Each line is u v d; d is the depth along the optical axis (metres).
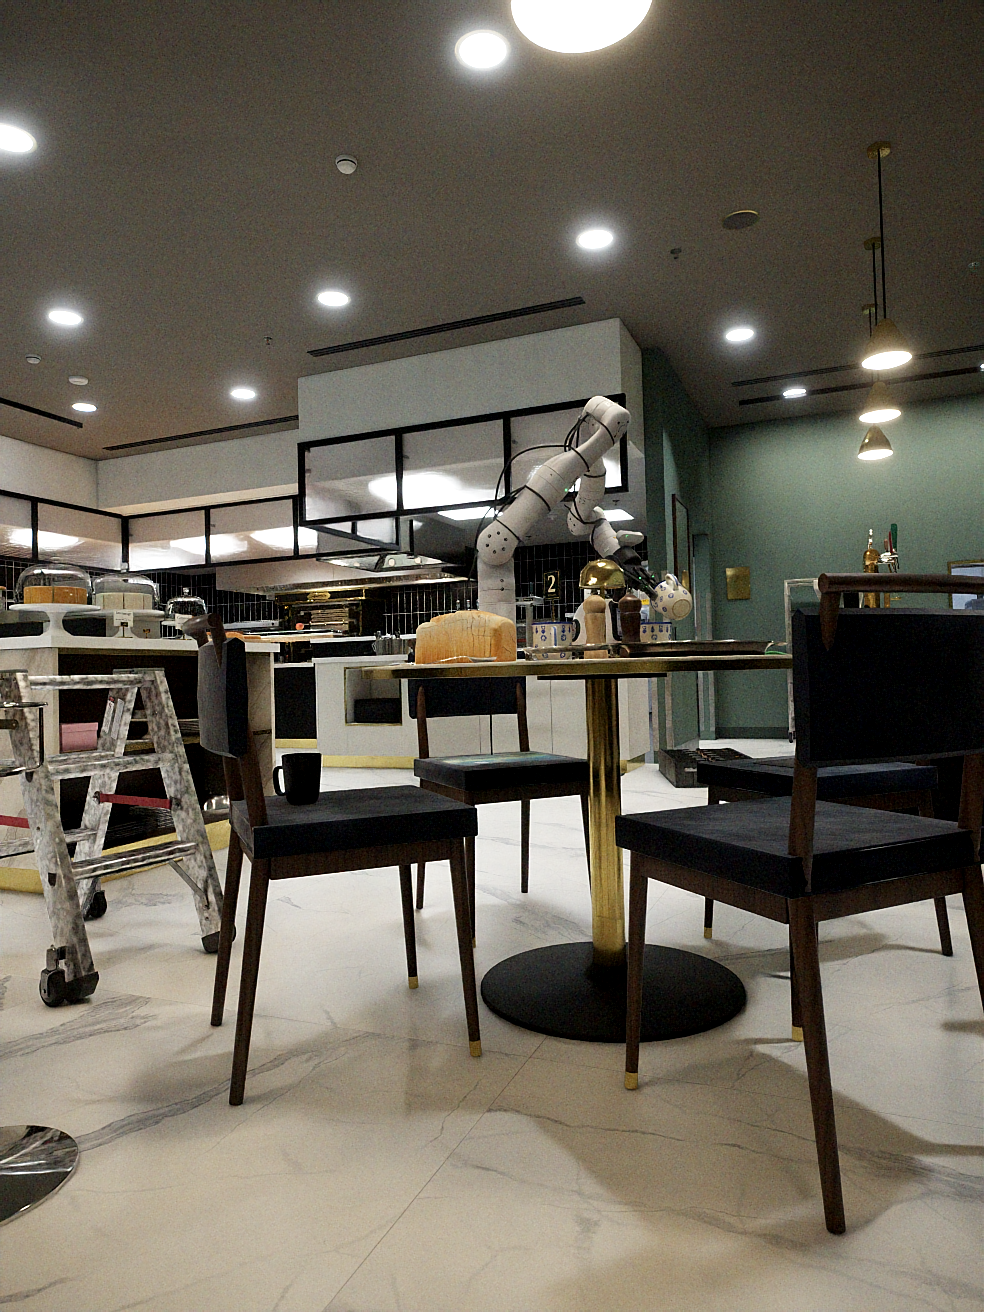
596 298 5.759
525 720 2.799
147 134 3.915
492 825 4.106
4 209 4.499
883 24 3.359
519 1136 1.341
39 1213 1.177
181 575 13.278
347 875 3.145
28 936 2.483
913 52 3.518
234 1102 1.457
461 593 11.652
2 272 5.181
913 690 1.144
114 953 2.305
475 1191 1.201
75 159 4.087
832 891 1.165
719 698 8.859
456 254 5.106
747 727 8.744
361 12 3.230
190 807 2.339
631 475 7.368
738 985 1.920
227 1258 1.075
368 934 2.416
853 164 4.294
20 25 3.249
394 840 1.567
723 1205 1.156
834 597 1.099
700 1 3.219
